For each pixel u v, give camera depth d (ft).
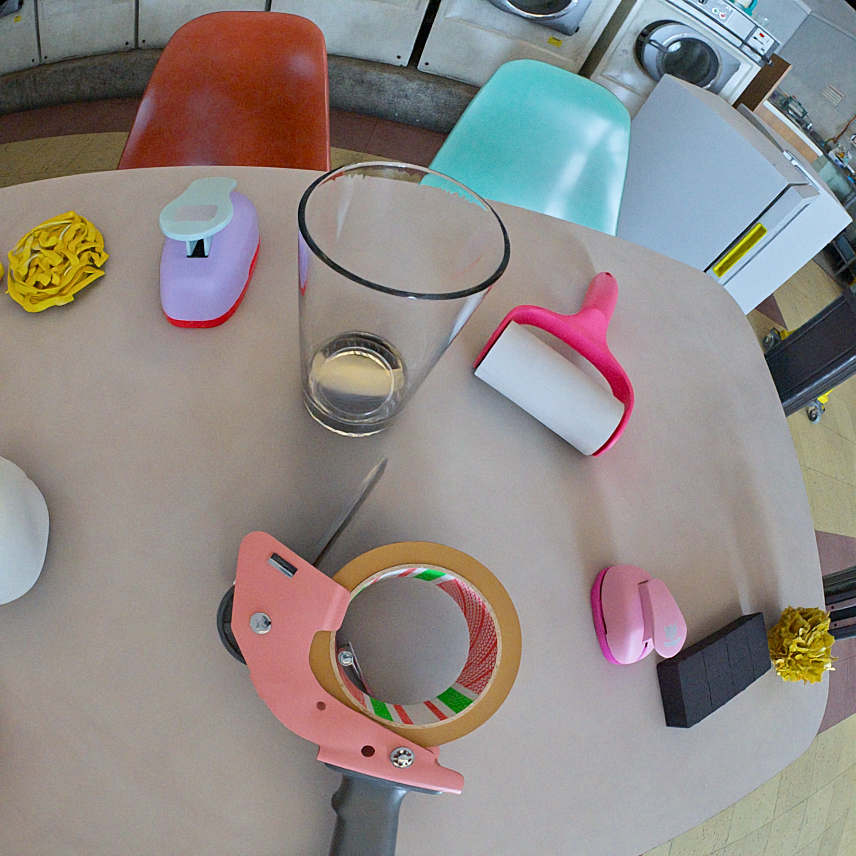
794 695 1.054
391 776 0.575
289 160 2.076
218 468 0.884
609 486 1.124
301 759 0.716
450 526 0.973
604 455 1.156
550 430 1.136
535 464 1.086
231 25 1.429
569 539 1.037
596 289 1.202
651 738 0.896
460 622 0.901
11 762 0.498
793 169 2.752
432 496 0.987
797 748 0.981
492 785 0.779
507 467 1.063
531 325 1.255
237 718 0.715
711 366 1.461
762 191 2.468
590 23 4.008
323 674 0.626
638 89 4.847
